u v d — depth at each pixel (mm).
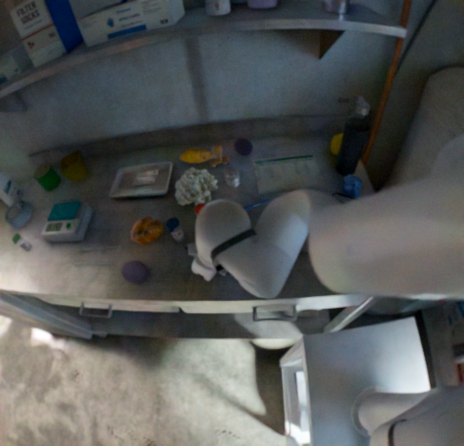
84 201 826
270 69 686
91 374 1304
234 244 323
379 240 152
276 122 835
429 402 246
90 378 1290
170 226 631
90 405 1197
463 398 162
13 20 360
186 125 855
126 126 861
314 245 212
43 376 1296
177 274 636
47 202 856
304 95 754
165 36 414
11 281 676
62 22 427
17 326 1503
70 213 717
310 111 803
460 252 102
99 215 779
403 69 625
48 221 730
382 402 380
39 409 1169
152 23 431
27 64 504
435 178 129
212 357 1321
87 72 669
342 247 183
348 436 436
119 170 851
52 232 701
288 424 977
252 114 826
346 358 538
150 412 1172
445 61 563
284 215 345
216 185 740
